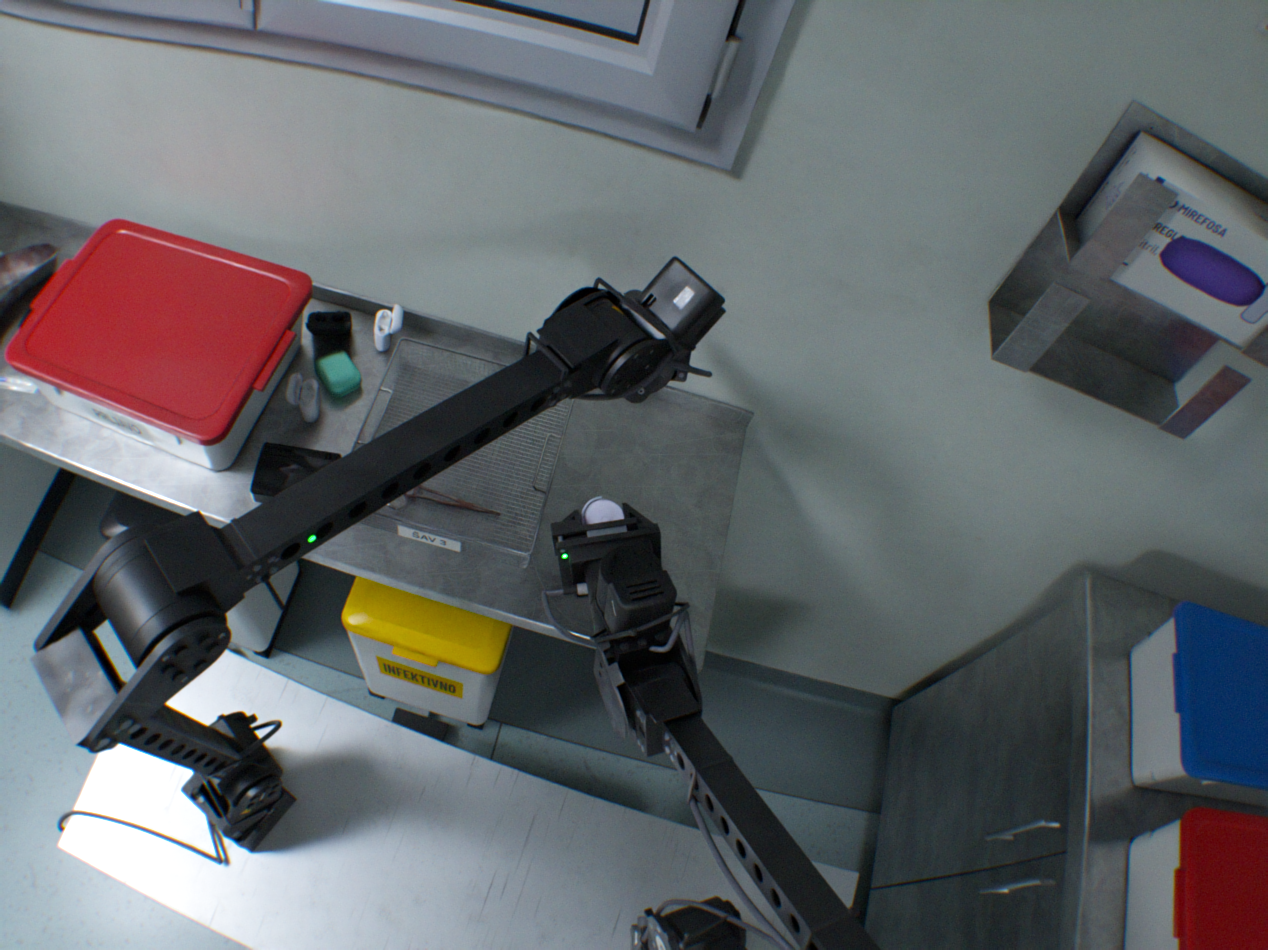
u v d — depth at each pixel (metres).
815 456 1.199
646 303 0.730
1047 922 1.055
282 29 0.720
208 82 0.827
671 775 1.833
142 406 0.854
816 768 1.907
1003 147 0.721
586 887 0.922
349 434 1.028
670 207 0.882
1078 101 0.655
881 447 1.148
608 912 0.911
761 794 1.850
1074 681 1.174
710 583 1.033
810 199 0.833
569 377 0.639
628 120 0.785
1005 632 1.536
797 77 0.717
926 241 0.841
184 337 0.915
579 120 0.797
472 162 0.880
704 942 0.730
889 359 1.002
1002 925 1.160
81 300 0.907
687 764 0.669
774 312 0.981
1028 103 0.674
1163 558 1.216
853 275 0.905
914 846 1.552
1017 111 0.685
